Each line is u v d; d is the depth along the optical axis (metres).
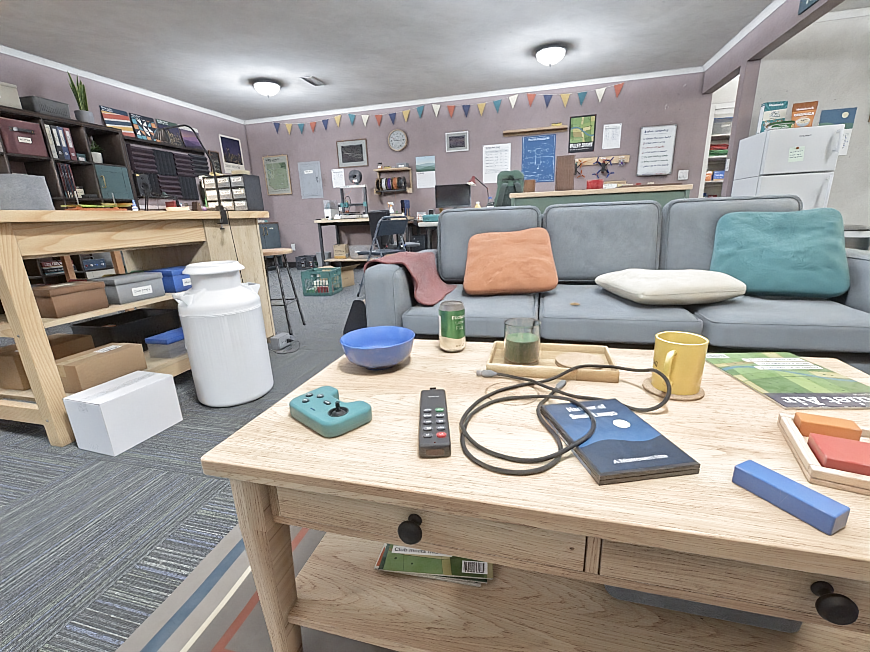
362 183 6.294
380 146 6.062
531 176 5.630
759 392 0.698
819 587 0.422
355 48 3.909
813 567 0.385
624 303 1.509
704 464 0.513
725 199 1.768
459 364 0.891
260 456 0.568
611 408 0.637
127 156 4.301
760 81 3.821
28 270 3.626
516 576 0.734
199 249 2.111
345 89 5.125
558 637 0.626
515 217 1.991
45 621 0.820
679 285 1.386
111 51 3.770
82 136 3.914
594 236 1.895
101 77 4.377
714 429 0.593
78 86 3.987
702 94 4.881
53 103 3.693
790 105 3.812
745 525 0.413
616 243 1.874
